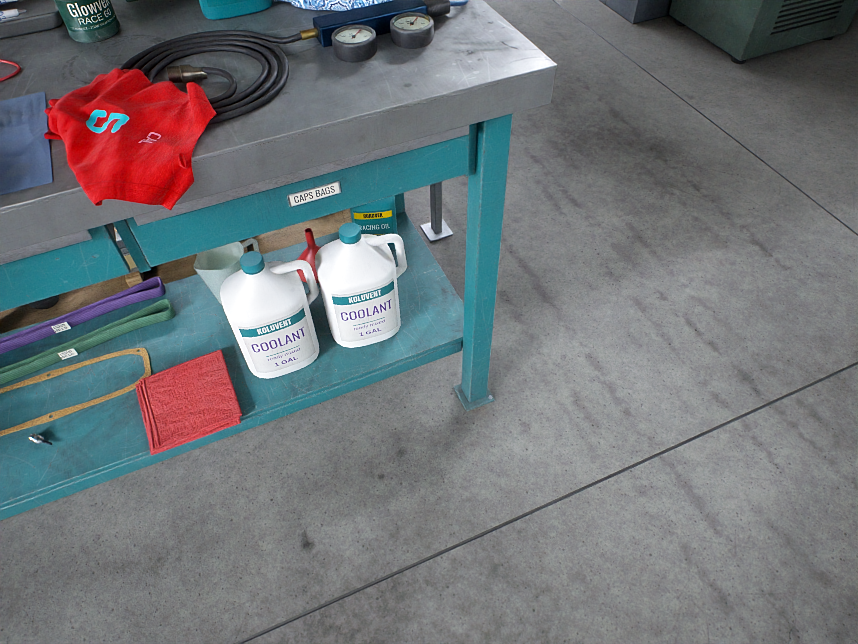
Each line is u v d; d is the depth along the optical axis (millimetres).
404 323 1453
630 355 1653
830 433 1494
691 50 2681
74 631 1243
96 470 1231
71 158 723
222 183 784
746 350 1656
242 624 1247
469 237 1162
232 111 788
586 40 2752
